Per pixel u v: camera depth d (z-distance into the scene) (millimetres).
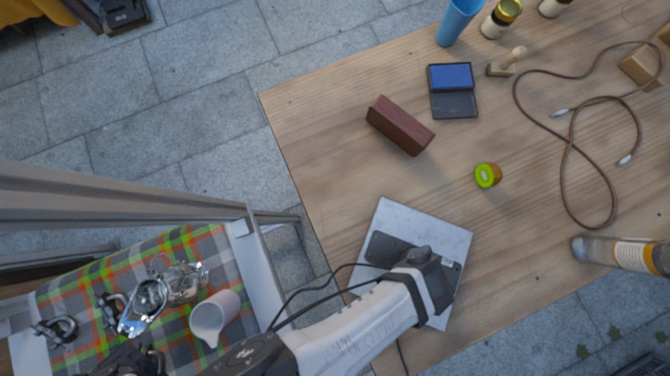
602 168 489
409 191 481
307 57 1492
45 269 1001
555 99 517
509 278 451
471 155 494
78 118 1421
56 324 476
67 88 1458
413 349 429
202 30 1530
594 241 421
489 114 511
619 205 475
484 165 452
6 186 142
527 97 518
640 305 1227
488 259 457
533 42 543
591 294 1238
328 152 496
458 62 515
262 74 1471
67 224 181
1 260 829
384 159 493
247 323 482
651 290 1240
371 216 472
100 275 493
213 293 492
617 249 381
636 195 479
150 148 1387
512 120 508
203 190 1342
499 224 469
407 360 426
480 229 467
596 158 493
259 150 1384
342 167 490
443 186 483
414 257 325
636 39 545
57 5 1310
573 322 1214
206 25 1537
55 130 1408
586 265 454
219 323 456
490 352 1191
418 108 513
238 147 1387
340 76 528
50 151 1385
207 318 450
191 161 1373
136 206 225
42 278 990
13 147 1390
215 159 1375
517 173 487
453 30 484
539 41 543
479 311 440
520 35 546
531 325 1213
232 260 504
